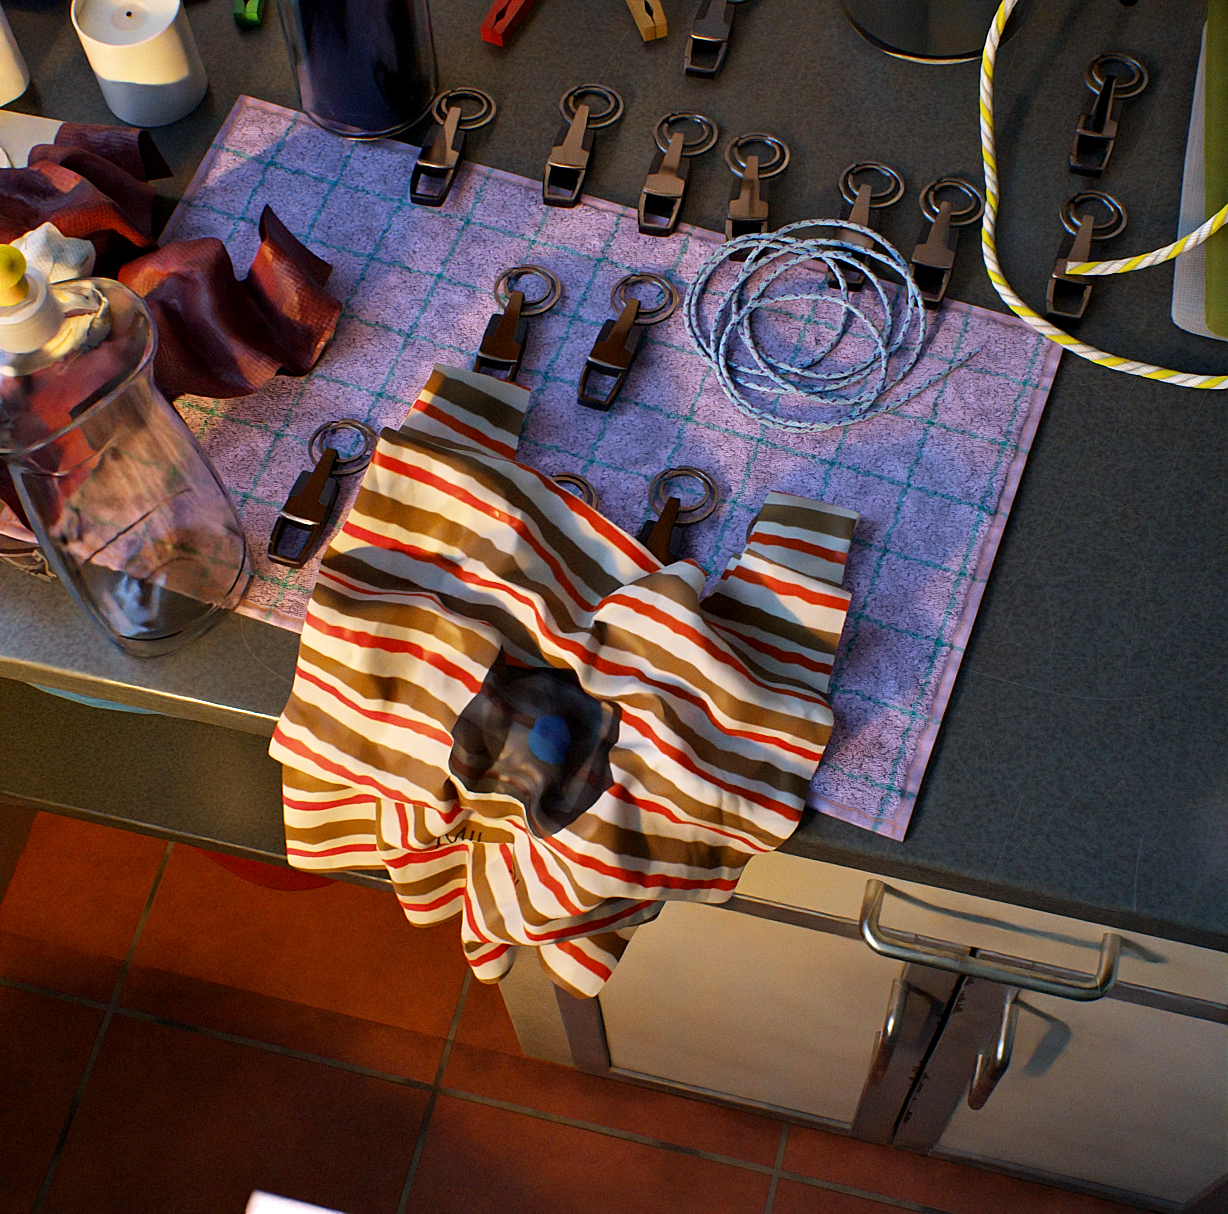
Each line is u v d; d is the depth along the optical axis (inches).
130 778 55.39
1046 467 39.48
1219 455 39.48
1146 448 39.60
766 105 43.56
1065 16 44.38
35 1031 69.19
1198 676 37.46
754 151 43.03
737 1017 53.60
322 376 40.73
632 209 42.29
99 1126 67.72
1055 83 43.58
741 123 43.37
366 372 40.74
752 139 43.05
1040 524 38.94
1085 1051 48.17
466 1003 69.16
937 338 40.68
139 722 56.11
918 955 39.16
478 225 42.23
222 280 40.13
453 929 70.31
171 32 41.84
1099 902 35.68
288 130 43.47
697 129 43.33
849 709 37.23
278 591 38.65
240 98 43.89
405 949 70.05
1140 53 43.87
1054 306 41.10
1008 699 37.38
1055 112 43.24
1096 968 41.50
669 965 50.48
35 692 56.60
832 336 40.78
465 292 41.51
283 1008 69.28
